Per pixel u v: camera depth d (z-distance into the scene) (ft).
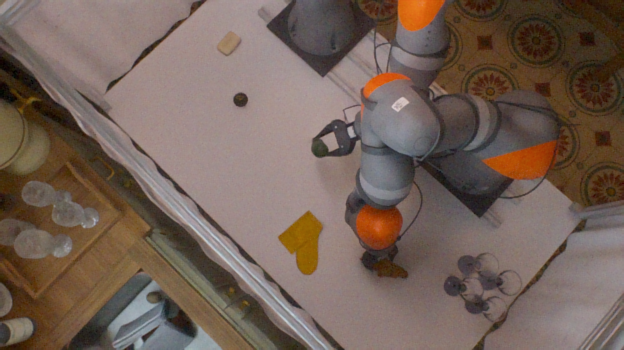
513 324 4.856
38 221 4.989
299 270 5.165
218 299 5.014
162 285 4.830
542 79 8.354
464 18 8.569
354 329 5.052
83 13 4.446
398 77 3.382
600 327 3.327
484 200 5.185
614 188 7.996
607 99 8.285
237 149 5.415
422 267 5.170
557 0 8.633
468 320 5.068
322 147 4.492
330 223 5.259
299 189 5.329
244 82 5.563
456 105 3.446
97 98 5.315
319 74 5.465
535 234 5.236
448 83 8.341
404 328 5.053
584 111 8.245
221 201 5.305
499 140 3.679
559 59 8.427
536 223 5.258
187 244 6.156
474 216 5.272
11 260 4.915
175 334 5.036
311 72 5.586
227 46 5.540
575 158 8.091
